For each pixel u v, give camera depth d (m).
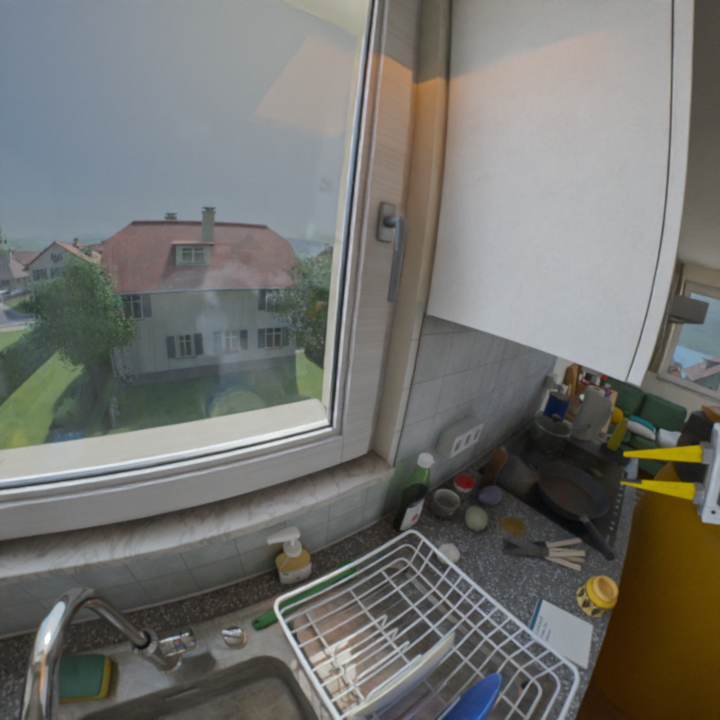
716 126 0.350
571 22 0.151
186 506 0.371
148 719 0.204
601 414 0.958
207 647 0.299
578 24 0.146
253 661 0.303
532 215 0.291
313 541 0.530
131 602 0.312
